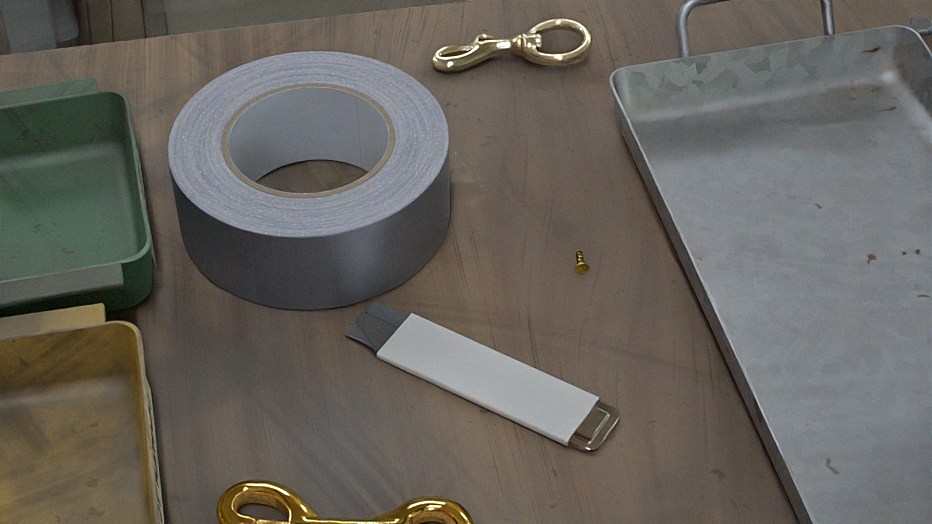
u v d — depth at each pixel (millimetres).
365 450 768
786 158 897
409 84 868
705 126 915
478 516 743
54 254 849
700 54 962
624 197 882
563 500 749
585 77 949
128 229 860
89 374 785
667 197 877
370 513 744
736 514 743
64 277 791
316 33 977
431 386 794
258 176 889
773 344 807
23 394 782
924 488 748
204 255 830
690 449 768
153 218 872
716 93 925
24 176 888
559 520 741
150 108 932
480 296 834
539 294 834
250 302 831
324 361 805
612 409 780
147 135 916
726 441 771
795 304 825
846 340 809
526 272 845
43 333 767
